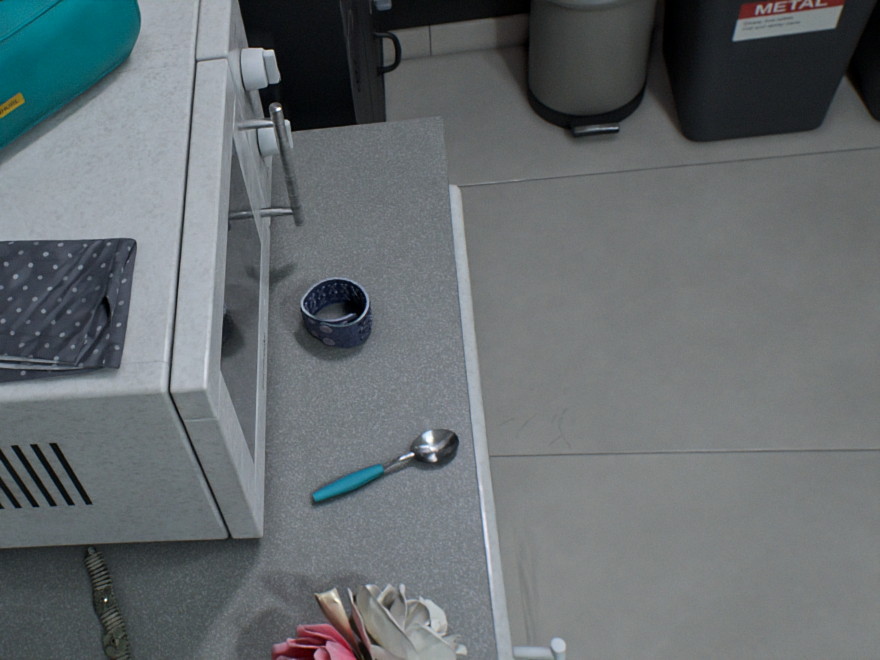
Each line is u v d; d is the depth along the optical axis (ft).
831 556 6.116
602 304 7.193
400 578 3.390
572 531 6.411
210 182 3.251
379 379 3.784
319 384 3.817
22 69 3.282
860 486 6.291
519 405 6.902
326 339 3.862
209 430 3.007
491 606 3.298
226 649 3.371
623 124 7.980
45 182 3.371
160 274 3.084
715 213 7.423
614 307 7.165
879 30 7.339
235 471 3.175
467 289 4.144
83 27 3.348
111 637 3.425
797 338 6.831
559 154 7.938
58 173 3.382
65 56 3.357
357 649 3.108
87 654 3.446
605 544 6.339
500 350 7.140
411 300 3.939
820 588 6.037
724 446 6.536
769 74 7.243
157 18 3.698
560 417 6.809
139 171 3.322
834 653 5.862
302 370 3.861
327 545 3.489
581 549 6.347
